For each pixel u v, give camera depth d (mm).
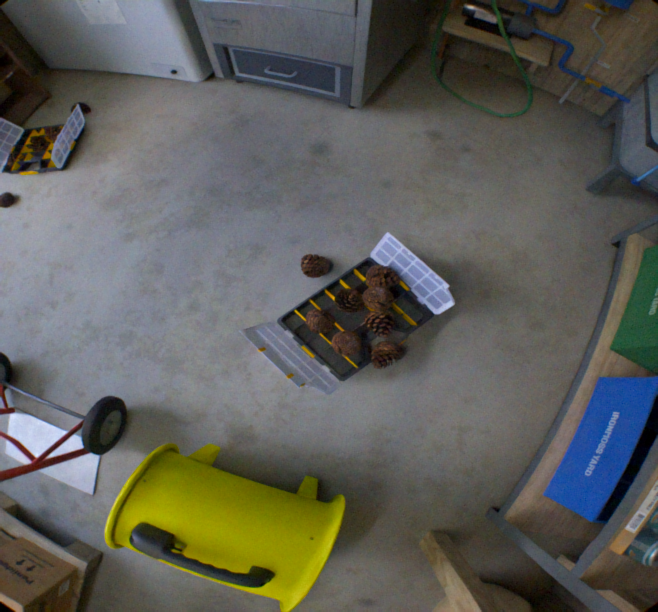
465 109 1254
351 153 1209
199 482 738
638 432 688
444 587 679
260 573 590
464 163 1206
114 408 947
